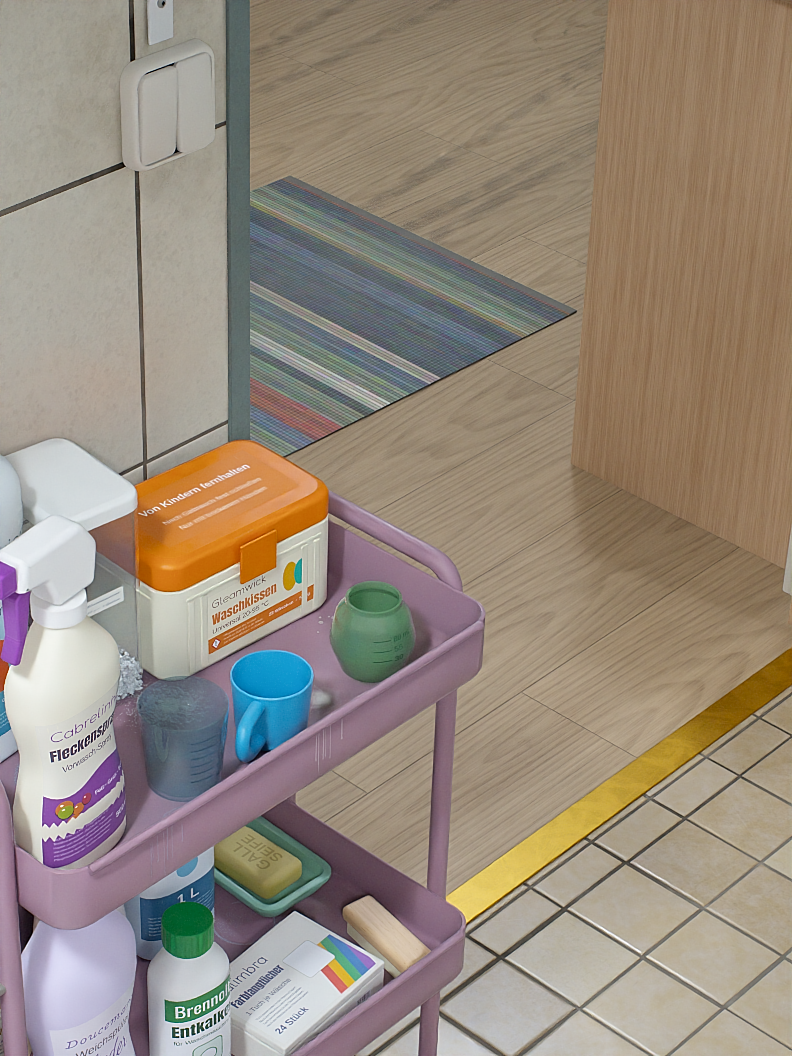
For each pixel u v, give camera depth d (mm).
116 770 1618
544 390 3514
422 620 1859
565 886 2647
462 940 1962
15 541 1490
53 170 1698
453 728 1905
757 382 3065
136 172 1762
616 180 3094
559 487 3303
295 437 3379
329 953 1940
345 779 2784
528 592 3099
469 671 1804
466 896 2624
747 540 3183
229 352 1914
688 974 2542
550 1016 2485
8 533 1627
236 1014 1882
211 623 1788
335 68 4436
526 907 2618
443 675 1779
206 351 1896
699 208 3019
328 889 2061
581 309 3717
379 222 3925
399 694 1745
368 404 3458
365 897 2014
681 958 2561
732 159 2954
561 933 2586
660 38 2957
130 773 1709
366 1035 1907
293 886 2059
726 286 3039
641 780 2793
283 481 1829
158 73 1713
